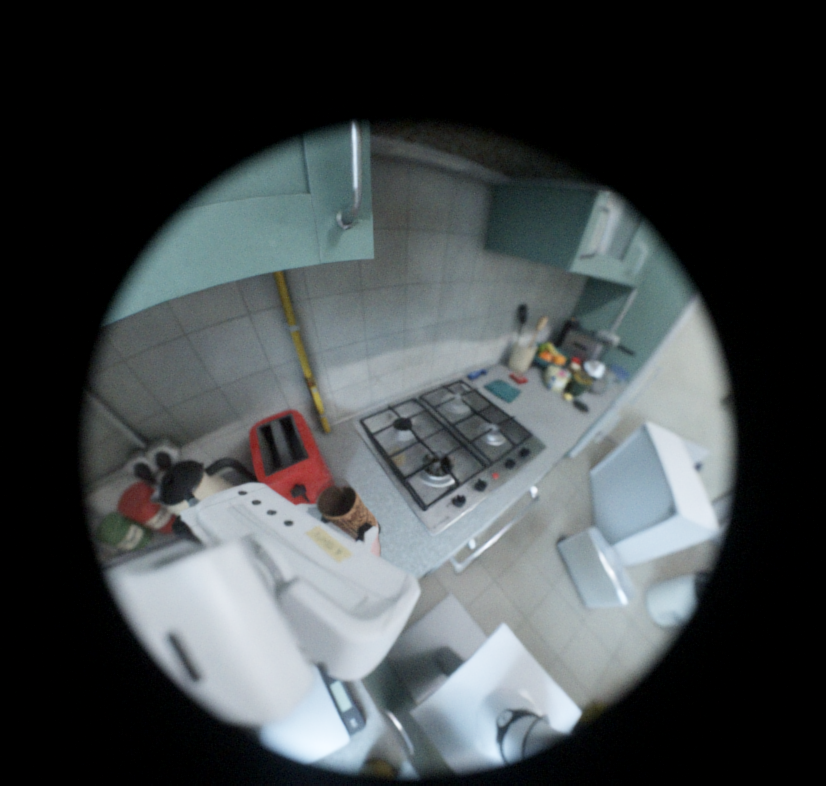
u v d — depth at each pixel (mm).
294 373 589
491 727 321
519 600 1166
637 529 1048
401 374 840
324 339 574
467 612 1131
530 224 473
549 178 339
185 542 89
